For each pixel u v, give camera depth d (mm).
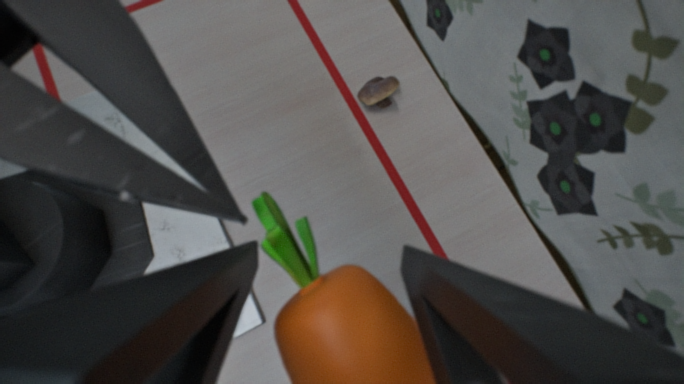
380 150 477
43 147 86
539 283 441
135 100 94
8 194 351
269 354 411
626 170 308
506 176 614
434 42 485
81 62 89
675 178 274
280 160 469
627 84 283
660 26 246
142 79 94
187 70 496
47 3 85
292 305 101
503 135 453
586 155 343
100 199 427
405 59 513
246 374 405
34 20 85
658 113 268
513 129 430
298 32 518
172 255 422
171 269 81
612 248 369
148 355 57
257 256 116
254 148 472
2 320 390
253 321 407
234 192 456
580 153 350
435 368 91
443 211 459
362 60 510
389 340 94
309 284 108
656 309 348
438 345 89
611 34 278
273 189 459
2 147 82
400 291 433
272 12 525
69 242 351
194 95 487
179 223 432
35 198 351
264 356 410
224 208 105
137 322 56
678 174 270
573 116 344
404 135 483
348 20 526
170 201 98
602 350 53
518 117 413
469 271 89
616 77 290
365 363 91
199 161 101
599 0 274
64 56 87
